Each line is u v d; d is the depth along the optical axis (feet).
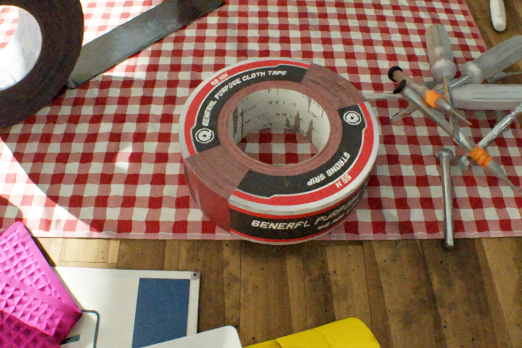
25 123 1.381
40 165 1.294
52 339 0.955
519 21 1.719
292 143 1.347
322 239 1.179
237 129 1.292
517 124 1.406
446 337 1.038
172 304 1.074
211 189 1.073
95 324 1.041
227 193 1.068
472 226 1.200
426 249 1.167
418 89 1.291
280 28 1.633
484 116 1.421
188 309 1.069
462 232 1.190
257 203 1.052
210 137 1.155
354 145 1.146
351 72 1.513
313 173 1.099
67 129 1.368
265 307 1.081
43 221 1.194
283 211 1.042
